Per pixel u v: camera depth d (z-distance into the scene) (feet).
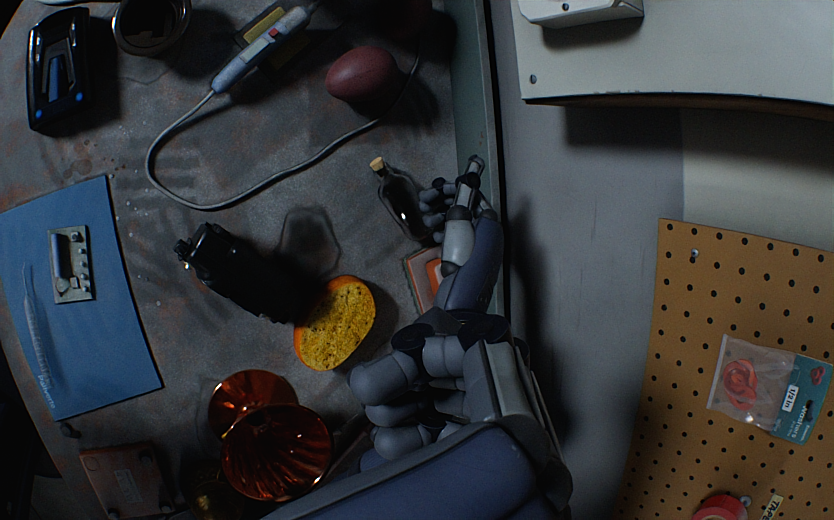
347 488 0.228
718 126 0.989
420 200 1.467
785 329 0.867
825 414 0.748
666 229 1.154
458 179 1.296
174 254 1.230
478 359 0.337
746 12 0.558
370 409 0.461
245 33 1.194
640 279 1.352
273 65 1.256
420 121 1.672
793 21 0.475
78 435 1.061
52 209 0.933
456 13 1.566
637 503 1.401
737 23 0.587
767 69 0.572
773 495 0.889
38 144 0.861
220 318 1.360
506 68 1.595
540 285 1.746
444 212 1.483
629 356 1.447
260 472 1.316
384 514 0.211
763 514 0.915
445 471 0.233
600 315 1.526
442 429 0.495
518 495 0.234
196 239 1.140
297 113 1.384
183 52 1.099
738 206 1.001
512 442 0.246
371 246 1.655
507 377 0.319
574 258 1.572
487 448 0.242
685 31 0.697
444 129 1.745
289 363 1.541
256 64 1.184
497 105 1.692
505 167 1.749
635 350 1.420
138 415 1.210
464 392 0.472
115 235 1.089
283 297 1.300
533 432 0.258
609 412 1.566
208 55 1.153
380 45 1.502
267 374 1.484
